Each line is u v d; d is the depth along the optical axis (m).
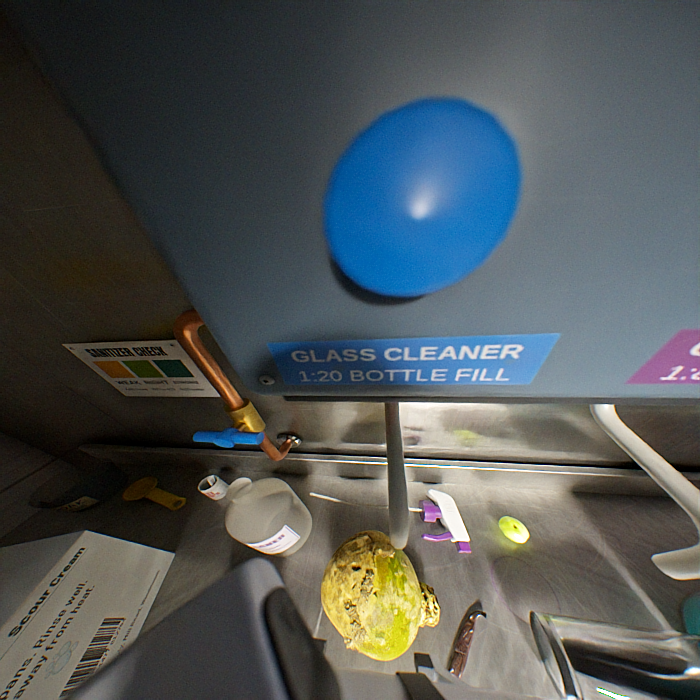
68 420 0.438
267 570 0.065
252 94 0.051
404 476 0.143
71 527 0.387
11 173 0.163
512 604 0.261
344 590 0.222
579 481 0.350
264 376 0.117
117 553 0.260
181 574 0.312
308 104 0.051
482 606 0.261
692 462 0.321
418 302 0.082
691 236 0.061
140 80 0.052
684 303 0.072
